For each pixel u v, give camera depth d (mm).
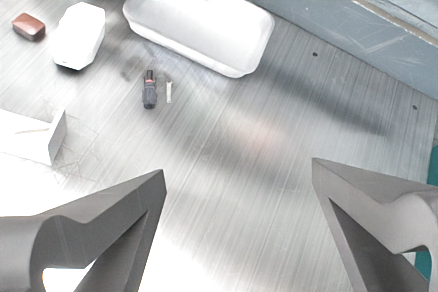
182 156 500
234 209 488
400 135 624
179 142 508
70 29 490
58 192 438
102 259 114
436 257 64
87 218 91
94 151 470
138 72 537
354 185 98
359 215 97
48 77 496
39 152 445
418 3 580
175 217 463
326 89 622
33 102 475
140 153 486
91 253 88
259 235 483
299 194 524
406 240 74
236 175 510
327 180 120
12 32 509
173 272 435
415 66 645
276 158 539
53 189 438
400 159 602
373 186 96
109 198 106
